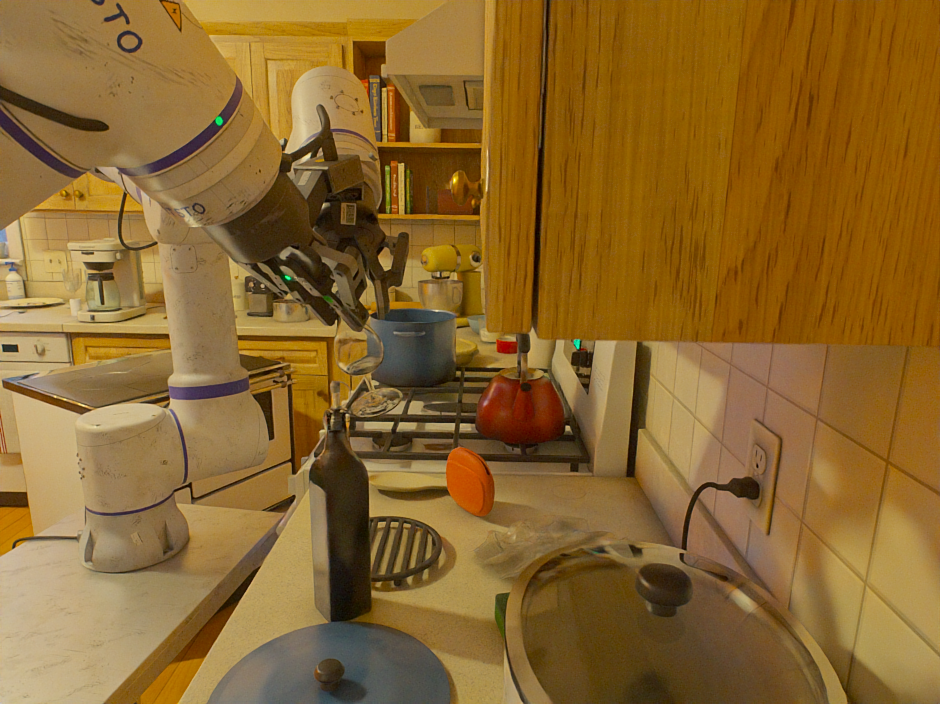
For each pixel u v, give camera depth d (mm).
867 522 528
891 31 222
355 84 799
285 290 554
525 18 225
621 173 234
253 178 427
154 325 2717
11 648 998
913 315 245
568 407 1601
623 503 1131
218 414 1288
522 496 1152
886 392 506
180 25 364
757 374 739
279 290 573
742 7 221
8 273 3299
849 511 553
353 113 755
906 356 484
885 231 238
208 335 1276
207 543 1317
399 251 685
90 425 1172
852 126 229
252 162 423
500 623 774
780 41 223
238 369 1334
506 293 247
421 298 2760
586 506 1117
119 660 976
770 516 696
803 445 633
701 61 225
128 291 2882
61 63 335
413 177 3155
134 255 2859
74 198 2894
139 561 1216
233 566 1235
